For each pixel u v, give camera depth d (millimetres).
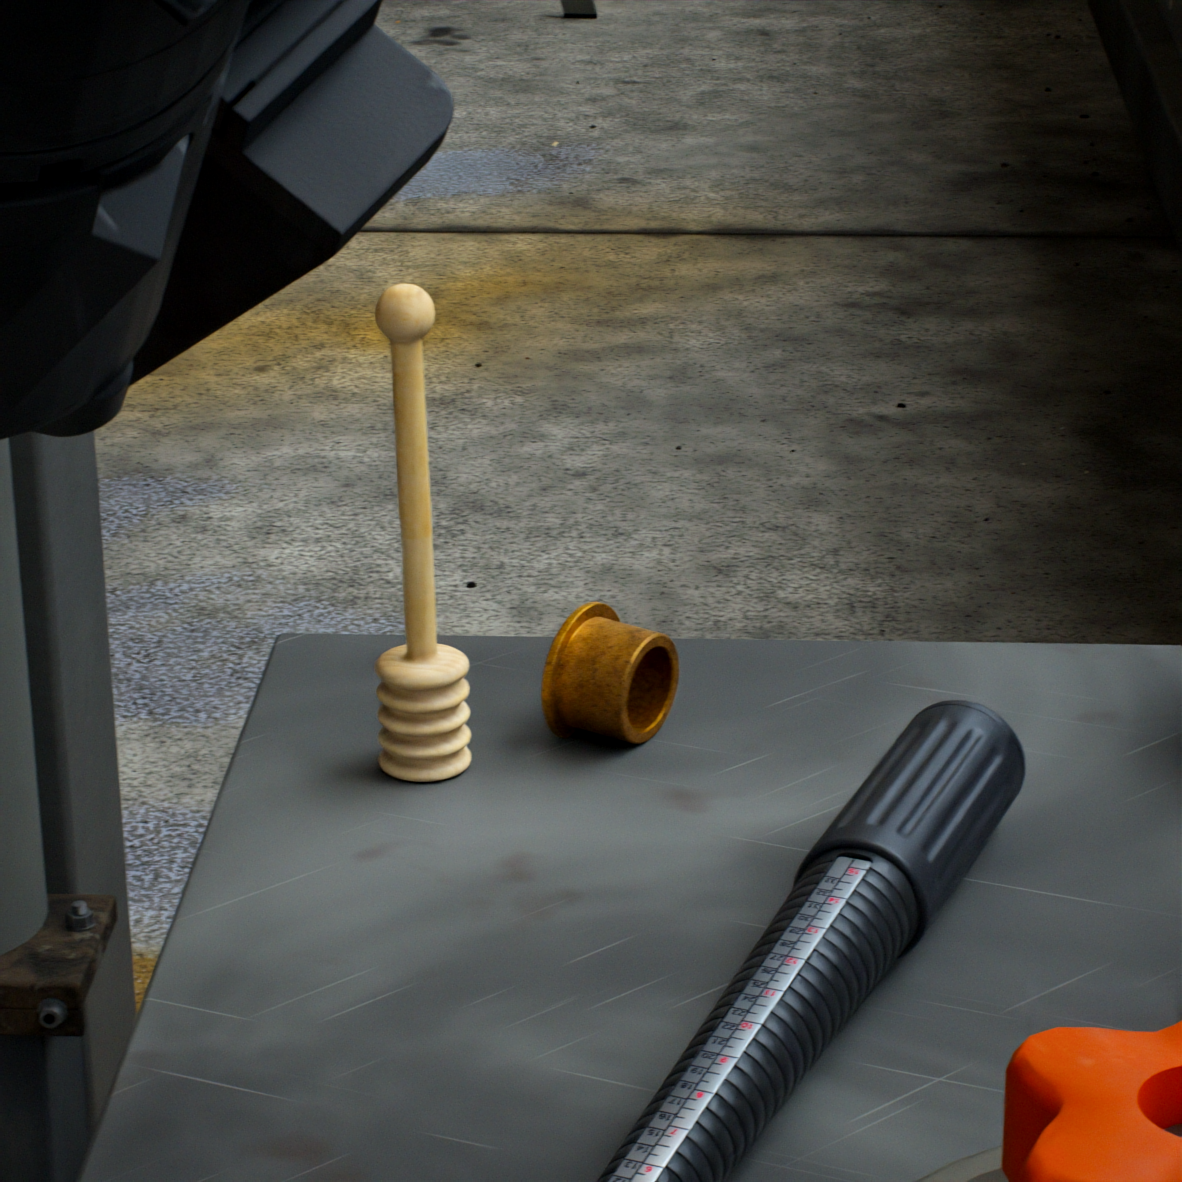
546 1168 584
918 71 5130
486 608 3160
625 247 4264
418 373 698
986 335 3918
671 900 676
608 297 4067
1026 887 680
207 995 642
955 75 5105
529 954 656
